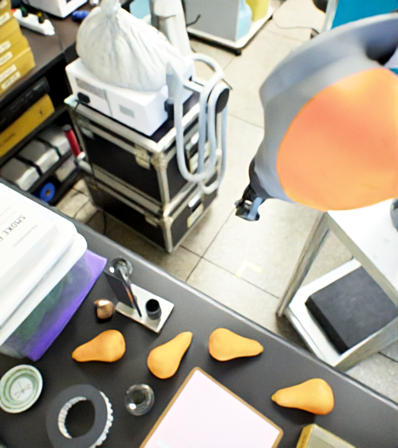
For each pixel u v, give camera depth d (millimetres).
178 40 2275
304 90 325
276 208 2150
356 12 1531
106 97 1340
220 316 938
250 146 2402
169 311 932
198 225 2105
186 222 1883
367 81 311
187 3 2797
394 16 333
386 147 290
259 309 1844
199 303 957
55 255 773
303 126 320
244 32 2828
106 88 1300
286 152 340
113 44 1234
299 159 329
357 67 321
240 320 931
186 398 839
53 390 859
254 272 1947
